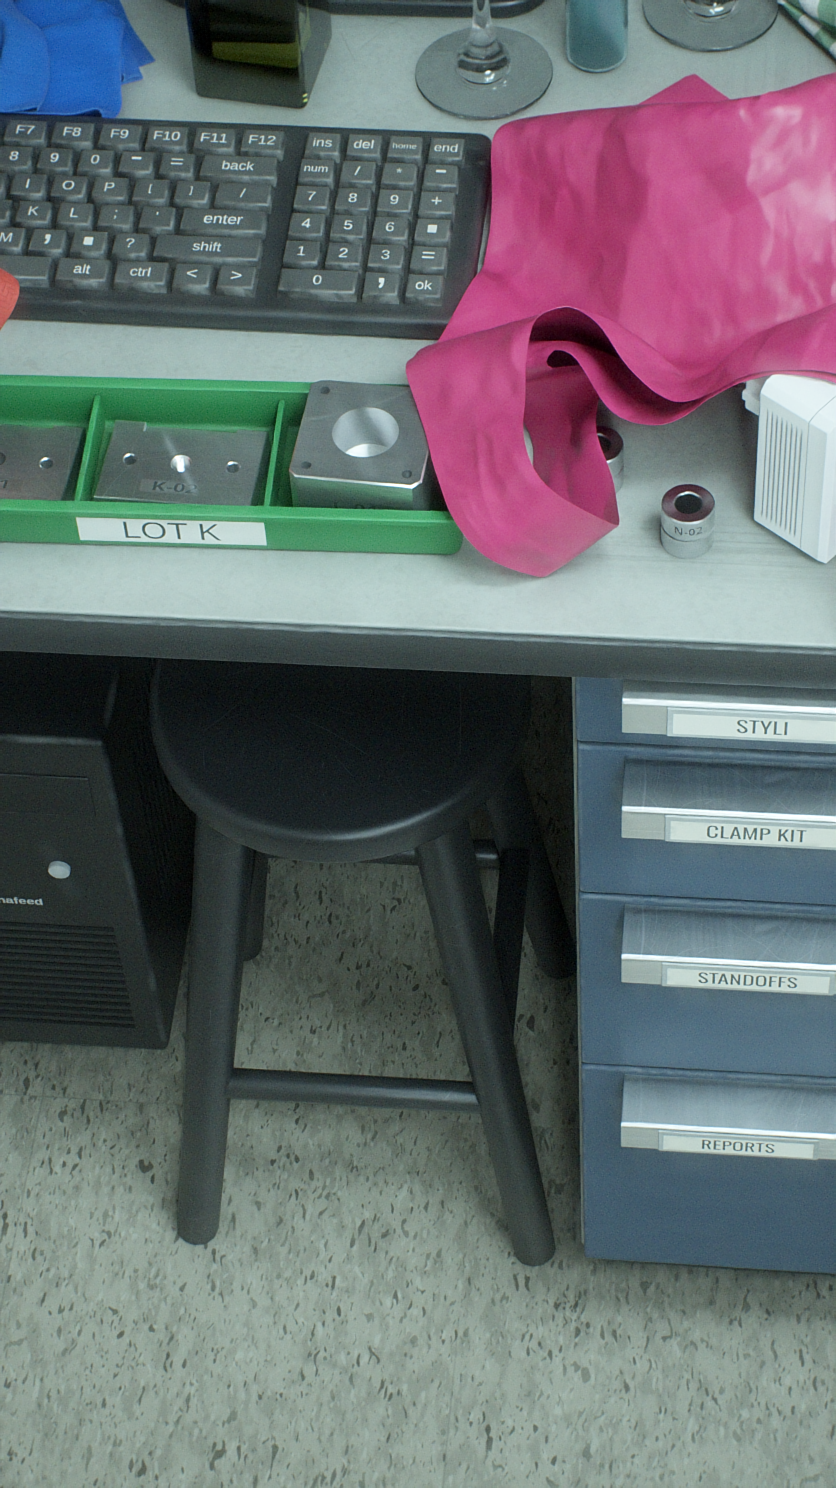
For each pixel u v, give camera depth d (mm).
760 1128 1790
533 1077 2186
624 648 1467
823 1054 1779
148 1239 2123
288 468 1535
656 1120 1796
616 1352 2056
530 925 2169
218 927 1883
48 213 1627
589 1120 1860
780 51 1711
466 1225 2118
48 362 1592
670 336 1566
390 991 2235
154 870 2112
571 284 1595
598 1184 1918
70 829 2000
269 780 1791
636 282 1572
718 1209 1927
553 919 2164
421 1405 2039
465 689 1825
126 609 1490
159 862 2128
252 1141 2165
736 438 1539
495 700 1818
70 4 1720
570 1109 2169
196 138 1653
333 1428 2032
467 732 1805
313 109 1700
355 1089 1996
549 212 1602
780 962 1655
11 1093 2198
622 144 1563
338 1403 2043
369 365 1581
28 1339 2081
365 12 1741
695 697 1492
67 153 1651
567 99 1695
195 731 1814
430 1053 2202
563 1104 2172
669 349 1565
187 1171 2064
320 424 1499
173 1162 2158
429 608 1482
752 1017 1756
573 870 2292
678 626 1468
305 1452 2023
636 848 1641
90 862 2026
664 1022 1769
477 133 1653
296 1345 2069
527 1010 2220
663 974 1667
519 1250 2087
